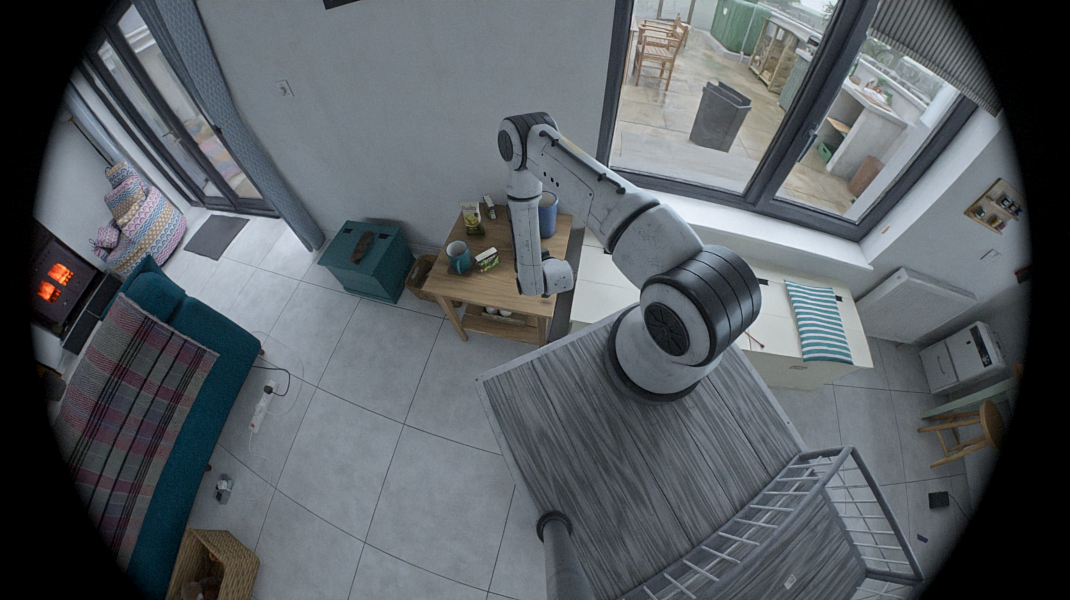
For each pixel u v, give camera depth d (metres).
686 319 0.278
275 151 1.344
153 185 2.089
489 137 1.078
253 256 1.962
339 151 1.276
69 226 1.263
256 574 0.798
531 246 0.687
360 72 0.913
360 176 1.401
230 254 1.996
